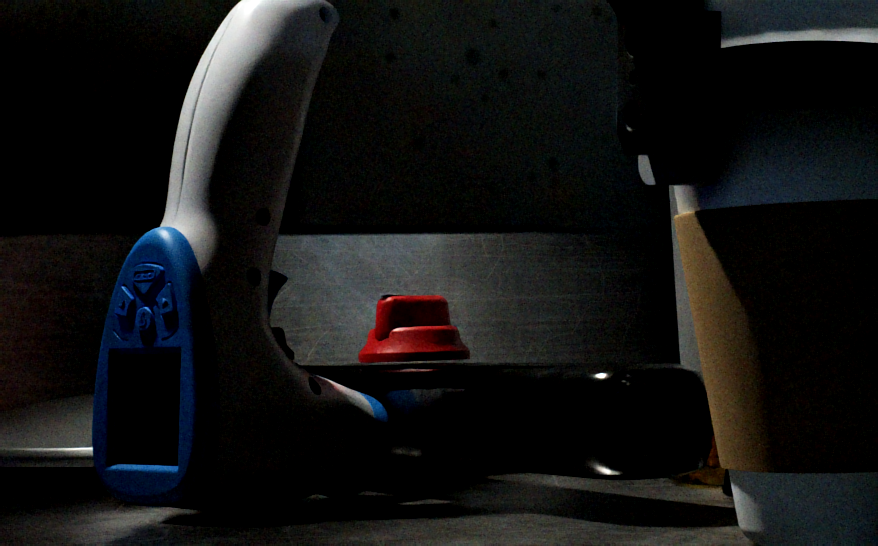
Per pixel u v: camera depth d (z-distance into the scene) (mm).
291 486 483
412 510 480
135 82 840
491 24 922
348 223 870
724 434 377
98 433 487
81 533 448
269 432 476
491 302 866
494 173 907
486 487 544
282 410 481
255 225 495
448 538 412
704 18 368
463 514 465
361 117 883
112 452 484
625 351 890
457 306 858
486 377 480
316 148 871
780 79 371
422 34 906
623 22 379
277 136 504
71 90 827
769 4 672
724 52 381
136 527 458
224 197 492
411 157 890
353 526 444
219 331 474
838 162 365
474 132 907
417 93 898
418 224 885
